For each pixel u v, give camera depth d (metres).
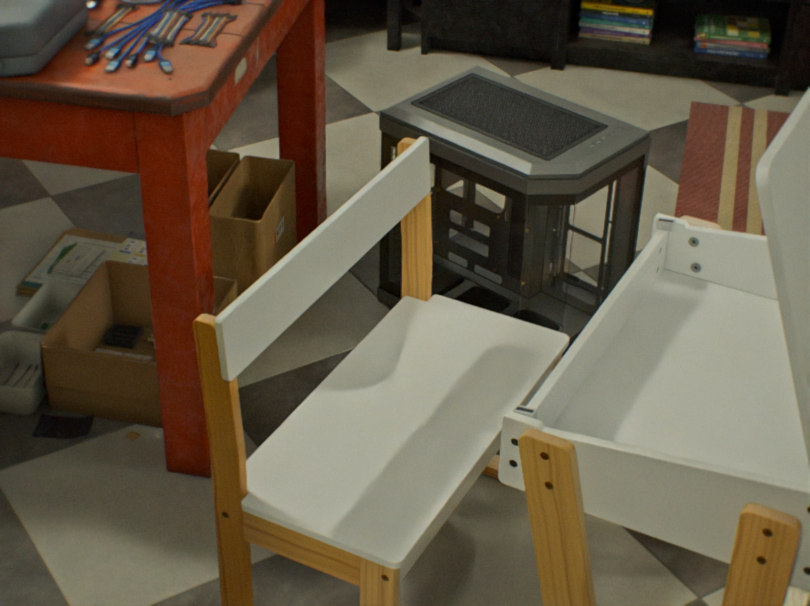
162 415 2.470
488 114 2.811
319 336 2.893
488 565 2.370
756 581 1.649
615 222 2.721
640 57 3.877
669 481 1.660
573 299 2.879
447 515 2.097
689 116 3.730
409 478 2.057
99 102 2.133
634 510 1.707
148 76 2.161
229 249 2.802
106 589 2.306
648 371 1.949
